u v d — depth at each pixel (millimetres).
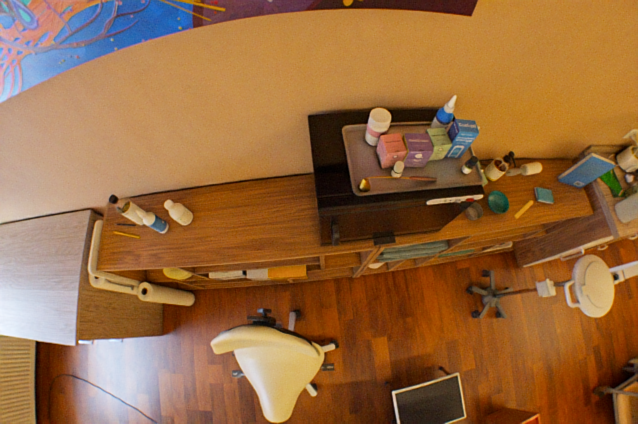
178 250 927
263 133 795
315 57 556
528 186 1022
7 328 795
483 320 1542
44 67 366
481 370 1418
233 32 465
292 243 938
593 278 535
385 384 1401
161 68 506
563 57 531
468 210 938
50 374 1333
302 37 502
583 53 505
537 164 1007
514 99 711
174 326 1544
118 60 453
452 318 1558
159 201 1005
